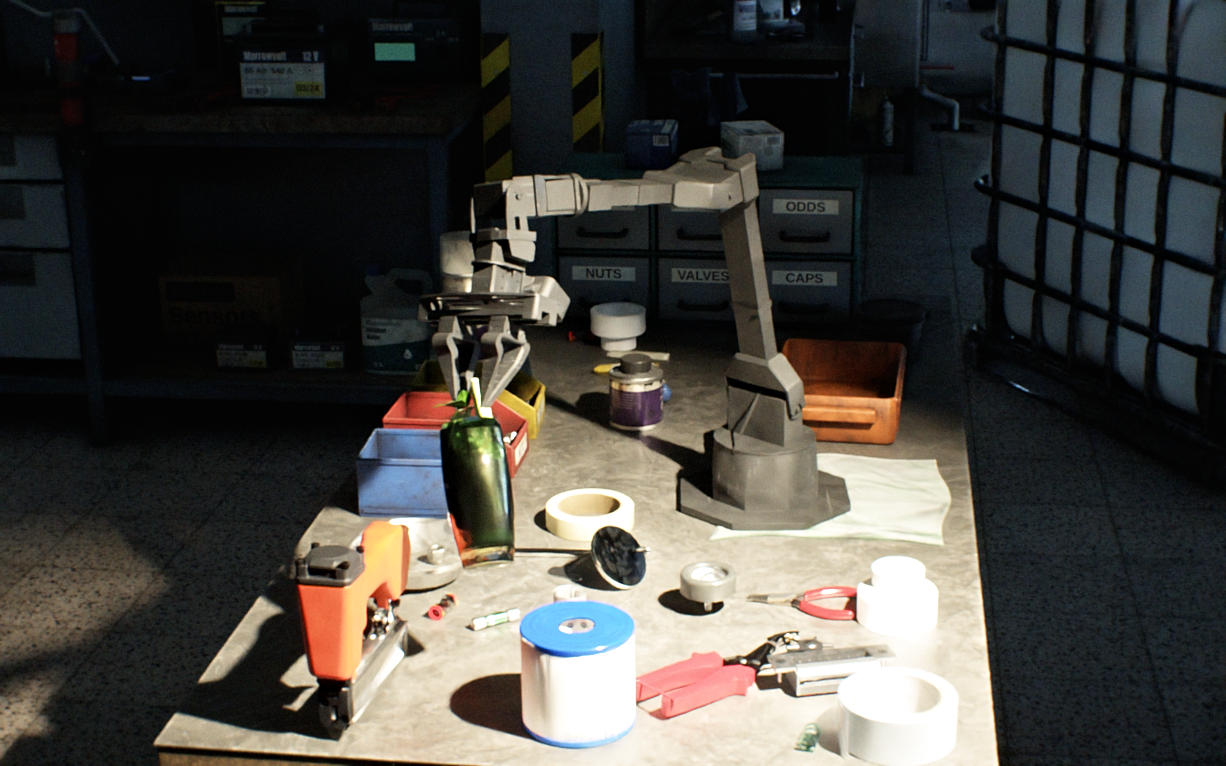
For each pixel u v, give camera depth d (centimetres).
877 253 673.8
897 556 219.7
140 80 496.4
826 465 246.9
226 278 514.0
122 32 533.4
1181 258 457.6
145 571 424.7
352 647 177.2
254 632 203.3
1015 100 515.9
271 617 206.8
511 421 252.9
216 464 487.1
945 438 256.0
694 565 207.3
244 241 548.3
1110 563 421.2
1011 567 420.2
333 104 474.3
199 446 499.7
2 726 357.7
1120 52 473.7
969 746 178.2
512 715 185.4
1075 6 487.5
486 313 189.6
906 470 244.7
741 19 556.3
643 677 187.6
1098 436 497.0
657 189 207.5
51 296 488.5
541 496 238.7
